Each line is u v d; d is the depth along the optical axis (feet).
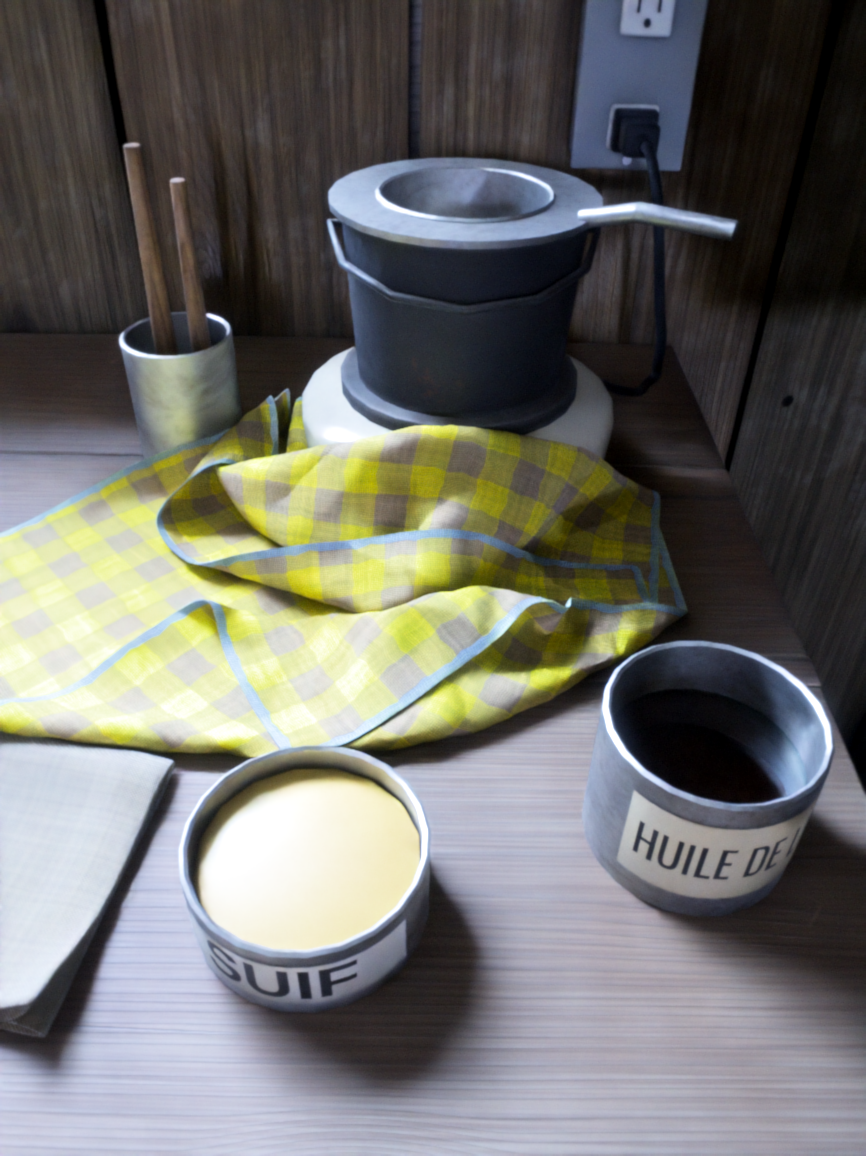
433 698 1.452
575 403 1.848
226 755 1.429
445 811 1.354
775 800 1.093
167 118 2.269
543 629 1.629
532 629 1.626
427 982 1.151
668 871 1.182
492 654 1.545
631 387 2.398
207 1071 1.061
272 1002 1.110
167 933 1.196
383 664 1.486
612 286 2.520
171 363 1.840
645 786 1.128
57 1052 1.074
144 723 1.419
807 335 2.605
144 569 1.776
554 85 2.207
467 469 1.647
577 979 1.156
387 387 1.747
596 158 2.165
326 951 1.041
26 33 2.151
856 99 2.215
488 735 1.469
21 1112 1.021
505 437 1.674
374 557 1.643
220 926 1.063
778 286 2.524
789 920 1.222
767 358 2.655
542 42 2.148
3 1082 1.045
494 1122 1.024
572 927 1.212
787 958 1.180
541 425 1.762
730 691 1.337
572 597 1.642
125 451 2.117
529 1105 1.038
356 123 2.272
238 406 2.016
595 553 1.830
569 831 1.330
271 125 2.276
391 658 1.488
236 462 1.865
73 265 2.506
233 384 1.969
